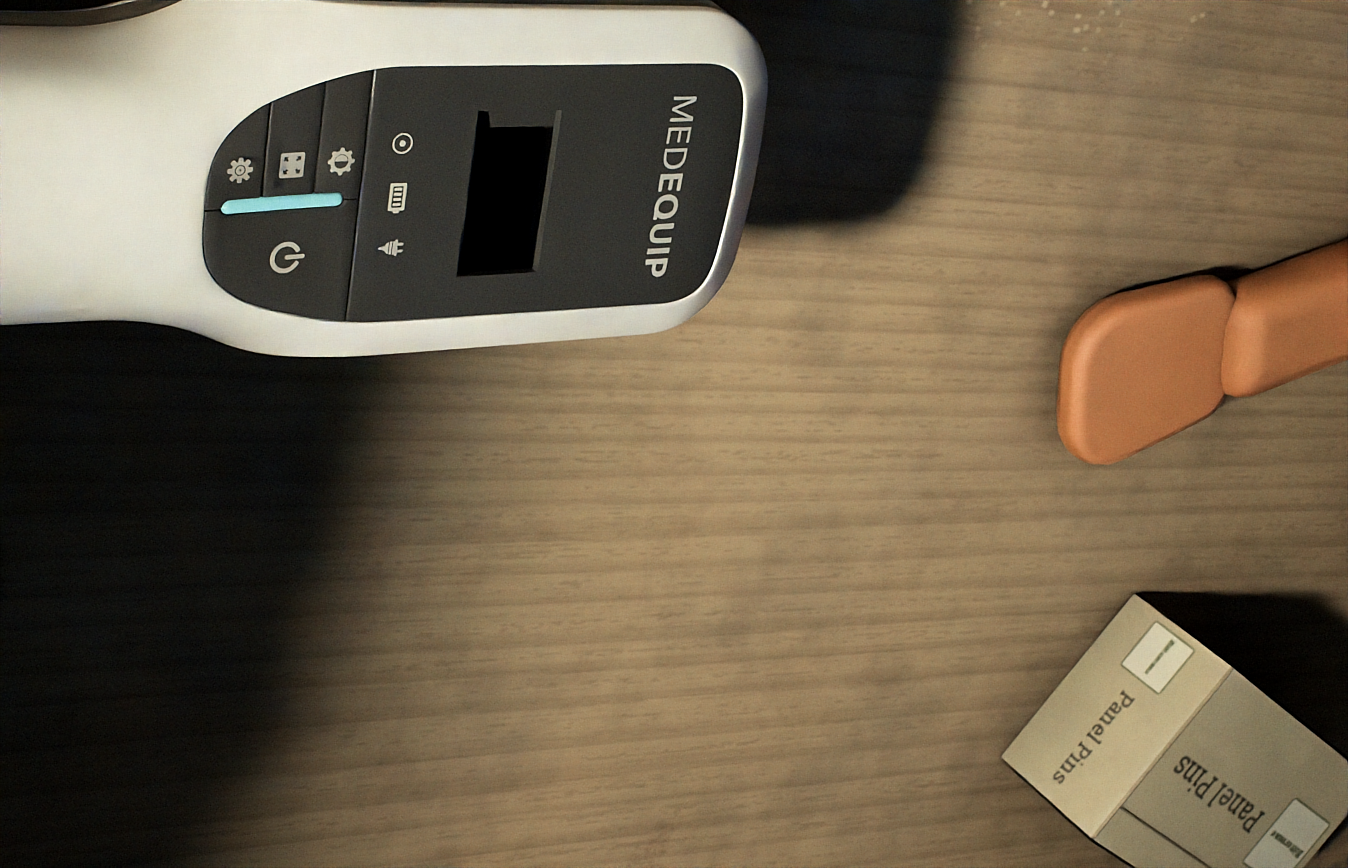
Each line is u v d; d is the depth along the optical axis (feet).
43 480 1.452
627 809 1.864
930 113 1.693
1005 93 1.722
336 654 1.636
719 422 1.724
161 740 1.591
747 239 1.657
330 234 1.253
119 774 1.586
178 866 1.650
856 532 1.856
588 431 1.662
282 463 1.538
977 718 2.045
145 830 1.619
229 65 1.187
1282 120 1.893
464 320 1.326
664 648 1.803
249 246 1.226
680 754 1.867
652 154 1.342
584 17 1.289
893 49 1.647
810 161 1.655
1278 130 1.896
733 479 1.758
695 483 1.740
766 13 1.575
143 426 1.470
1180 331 1.882
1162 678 2.016
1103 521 2.010
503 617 1.701
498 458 1.630
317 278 1.261
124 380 1.448
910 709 1.991
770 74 1.601
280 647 1.607
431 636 1.674
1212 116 1.848
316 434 1.541
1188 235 1.898
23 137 1.132
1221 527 2.100
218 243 1.213
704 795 1.905
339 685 1.650
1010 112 1.734
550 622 1.728
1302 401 2.076
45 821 1.572
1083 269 1.853
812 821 1.991
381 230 1.269
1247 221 1.928
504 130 1.289
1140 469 2.004
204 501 1.520
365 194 1.254
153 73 1.169
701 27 1.330
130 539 1.504
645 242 1.368
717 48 1.335
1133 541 2.044
